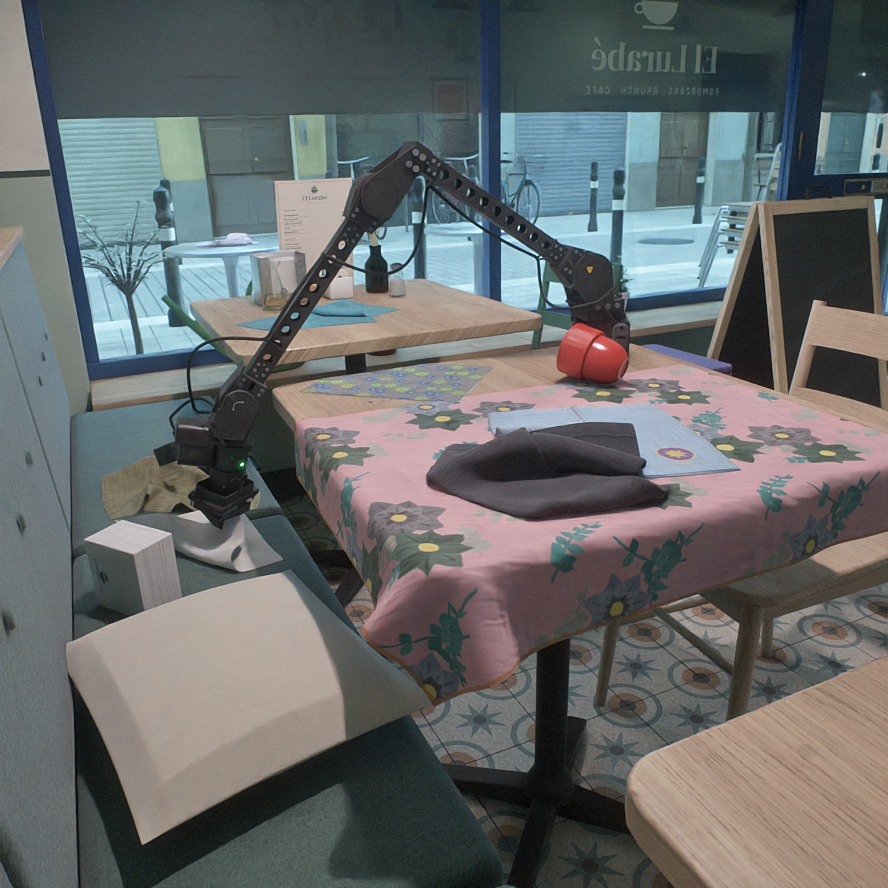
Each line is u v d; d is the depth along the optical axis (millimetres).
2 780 546
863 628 1876
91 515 1491
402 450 998
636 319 3012
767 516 837
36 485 1094
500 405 1163
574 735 1513
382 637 717
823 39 3171
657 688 1694
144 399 2208
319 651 904
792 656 1783
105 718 845
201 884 720
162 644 915
